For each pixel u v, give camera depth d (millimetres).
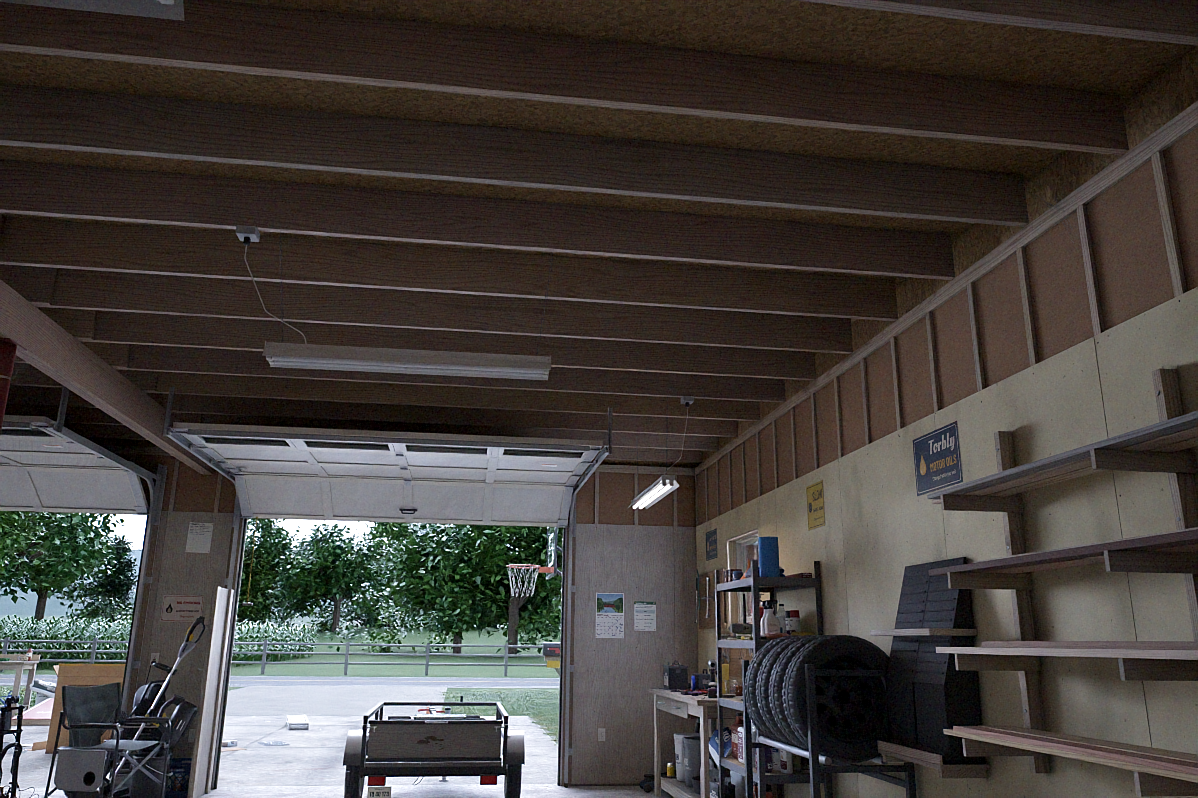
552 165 3638
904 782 4598
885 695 4729
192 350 6266
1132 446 2857
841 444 5770
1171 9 2712
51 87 3420
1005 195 3916
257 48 2914
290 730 13261
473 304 5364
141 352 6212
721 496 8458
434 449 7178
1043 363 3752
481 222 4189
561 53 3073
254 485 8355
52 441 6947
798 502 6440
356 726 13990
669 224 4327
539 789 8255
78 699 6922
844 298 5045
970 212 3867
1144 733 3101
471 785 8436
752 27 3040
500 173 3596
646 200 4238
